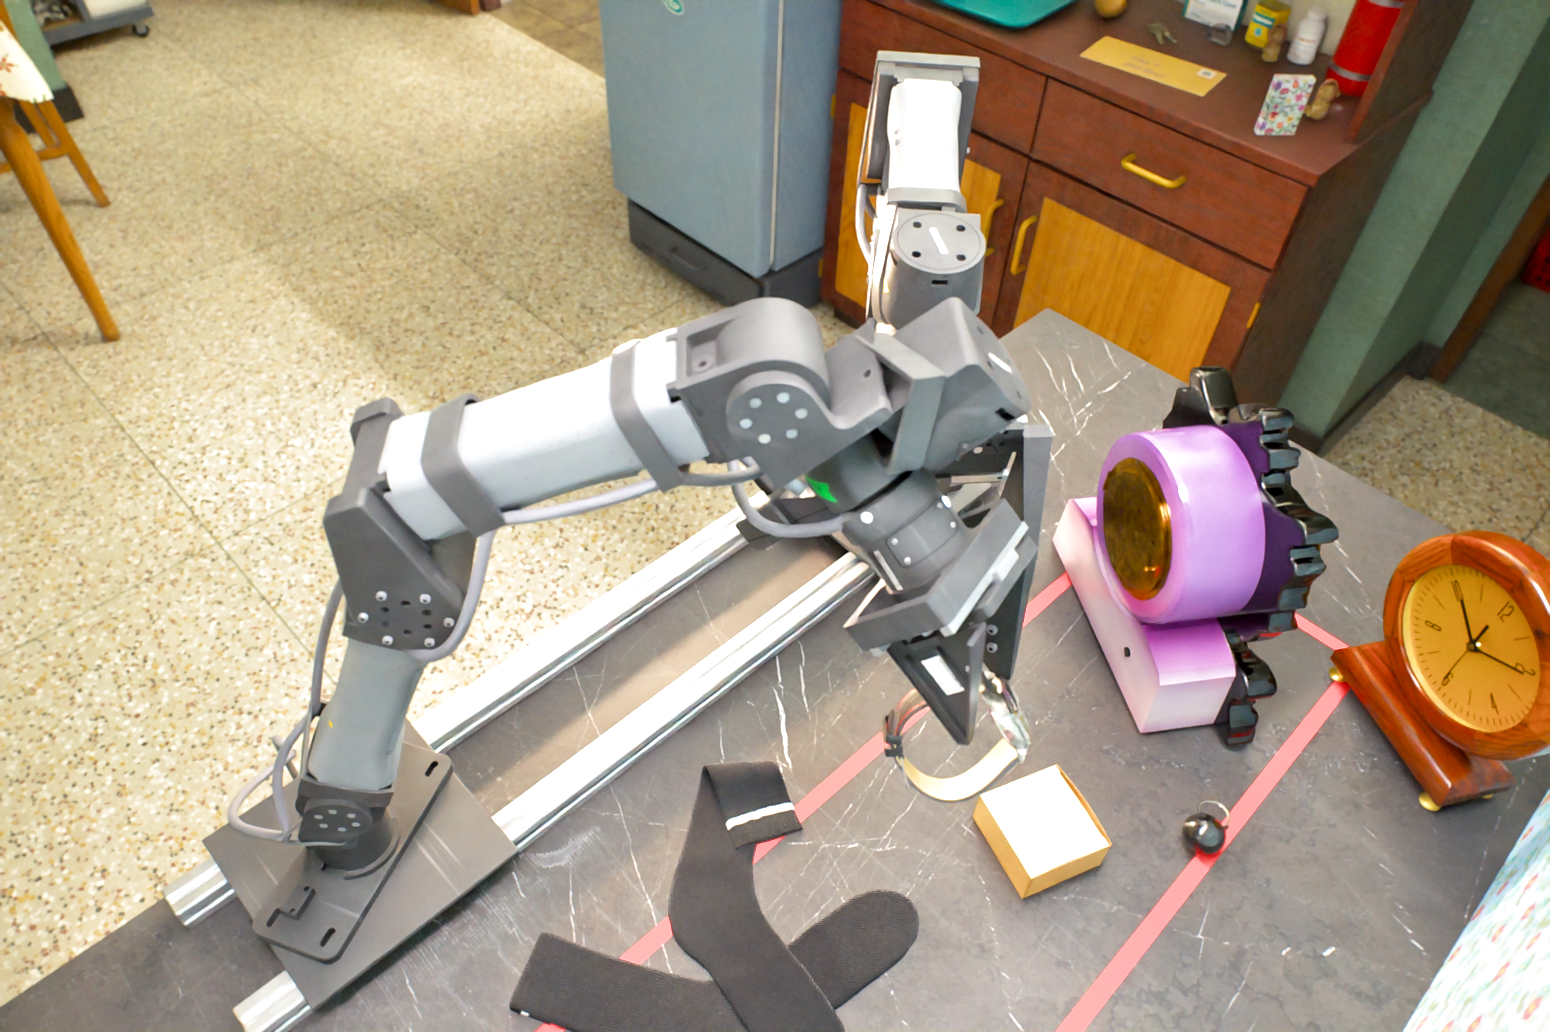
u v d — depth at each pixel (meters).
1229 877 0.952
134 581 2.132
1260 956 0.906
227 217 3.010
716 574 1.169
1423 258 2.087
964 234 0.704
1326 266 2.042
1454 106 1.881
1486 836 0.987
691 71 2.352
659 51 2.397
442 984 0.870
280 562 2.176
